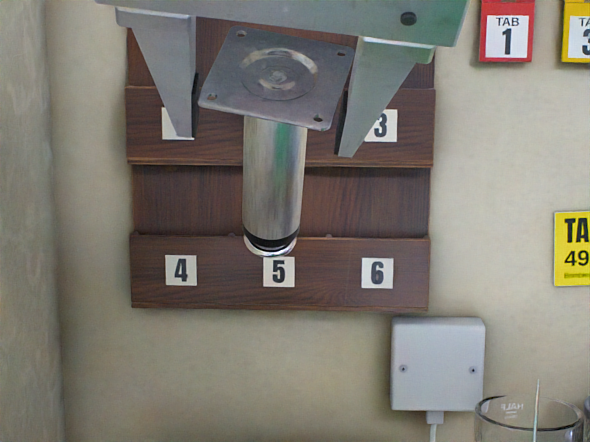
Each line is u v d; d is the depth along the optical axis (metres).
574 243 0.752
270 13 0.387
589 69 0.726
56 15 0.732
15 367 0.676
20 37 0.676
